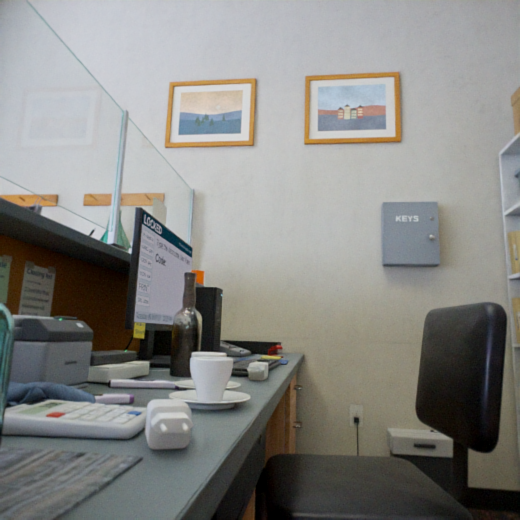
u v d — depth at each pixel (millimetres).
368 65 2684
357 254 2482
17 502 255
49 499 261
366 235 2495
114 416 448
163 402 411
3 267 1022
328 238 2520
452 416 1039
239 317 2503
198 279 2387
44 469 315
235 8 2880
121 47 2939
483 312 986
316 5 2806
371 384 2345
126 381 775
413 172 2526
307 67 2734
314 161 2616
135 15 2971
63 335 658
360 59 2698
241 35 2837
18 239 1063
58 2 3075
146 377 960
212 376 606
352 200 2542
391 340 2373
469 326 1031
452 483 1100
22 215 876
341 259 2488
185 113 2777
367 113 2619
